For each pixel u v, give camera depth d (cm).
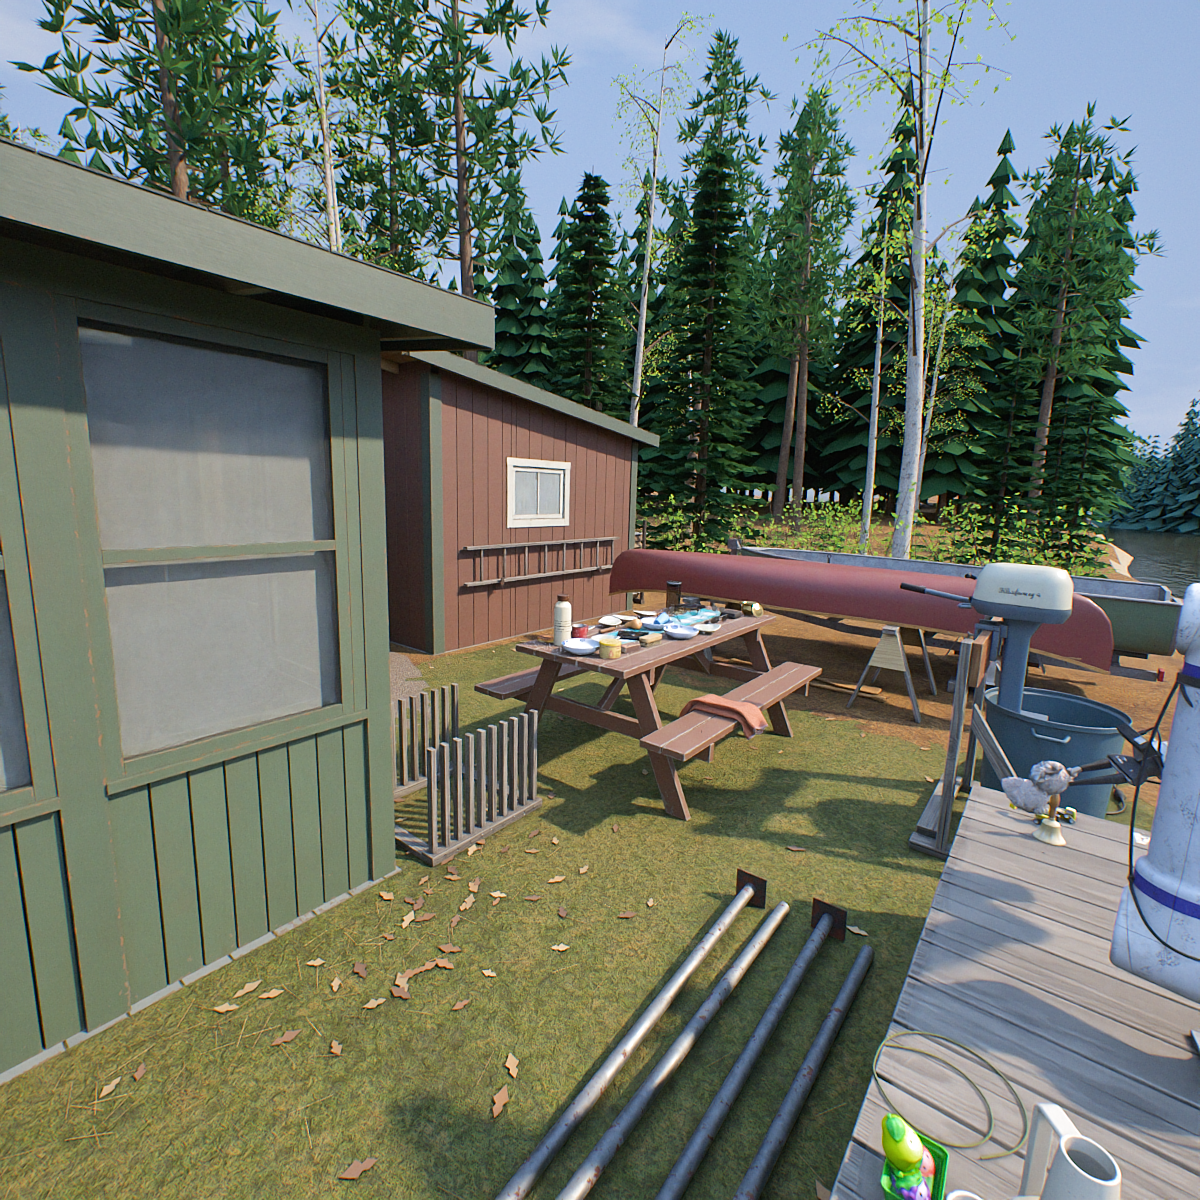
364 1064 164.8
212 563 183.1
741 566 513.3
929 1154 90.8
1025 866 172.1
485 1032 175.5
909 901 238.1
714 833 282.2
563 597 318.4
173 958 188.5
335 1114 151.5
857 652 623.7
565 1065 166.1
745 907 232.0
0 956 156.2
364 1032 174.4
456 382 553.8
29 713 153.8
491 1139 146.7
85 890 167.0
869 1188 90.4
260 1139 145.2
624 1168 141.2
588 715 329.2
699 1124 146.7
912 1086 106.5
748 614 419.2
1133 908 113.6
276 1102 154.0
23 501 147.7
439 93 1299.0
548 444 657.4
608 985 193.5
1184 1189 91.5
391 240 1368.6
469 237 1339.6
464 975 195.8
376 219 1432.2
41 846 160.0
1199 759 105.4
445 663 542.8
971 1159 94.9
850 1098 159.2
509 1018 180.4
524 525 641.8
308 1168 139.3
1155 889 110.0
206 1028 174.3
